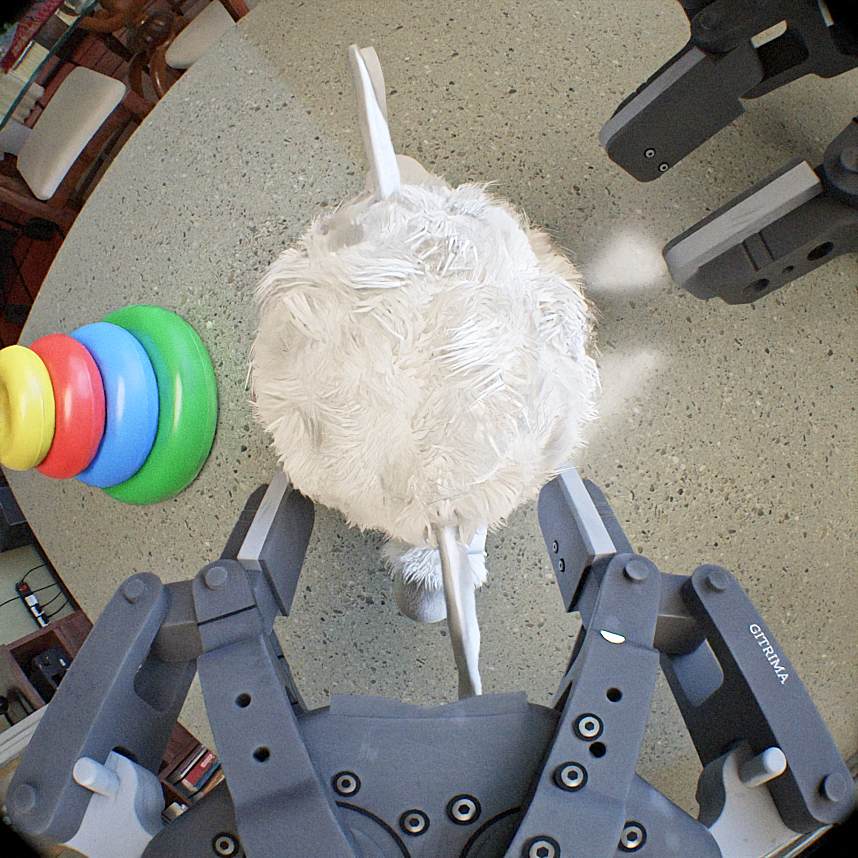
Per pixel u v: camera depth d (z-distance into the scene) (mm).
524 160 241
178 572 297
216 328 280
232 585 70
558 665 250
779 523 221
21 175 731
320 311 72
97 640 54
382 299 68
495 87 240
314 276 73
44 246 1286
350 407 72
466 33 240
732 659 51
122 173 297
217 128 277
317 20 259
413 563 153
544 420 81
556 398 84
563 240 240
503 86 239
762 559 224
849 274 200
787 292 213
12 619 948
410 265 68
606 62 224
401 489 76
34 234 1150
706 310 226
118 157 299
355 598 271
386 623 268
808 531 216
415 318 70
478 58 240
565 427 86
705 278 65
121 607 61
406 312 67
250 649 54
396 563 159
